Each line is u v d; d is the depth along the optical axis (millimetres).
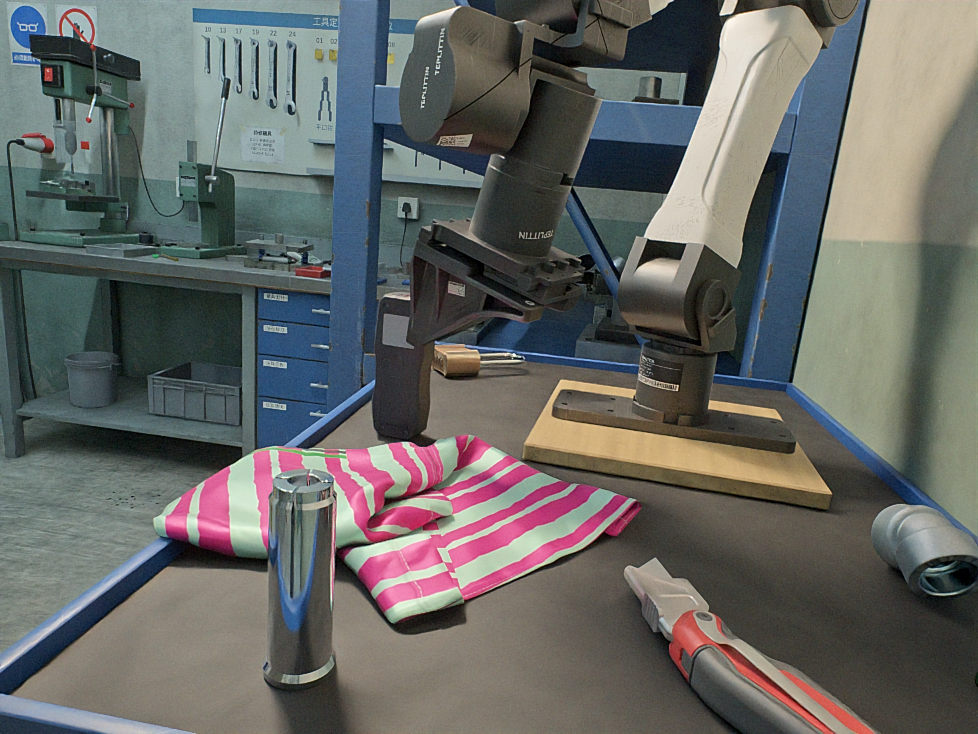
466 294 462
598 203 2763
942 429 483
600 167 1216
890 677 292
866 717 266
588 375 803
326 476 252
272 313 2388
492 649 287
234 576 324
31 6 2940
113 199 2755
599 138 796
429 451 462
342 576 332
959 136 509
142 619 286
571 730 246
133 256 2473
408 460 443
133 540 2170
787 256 794
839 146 764
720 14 547
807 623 327
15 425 2680
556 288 436
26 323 3311
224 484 386
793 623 326
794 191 776
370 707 248
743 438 539
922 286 537
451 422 583
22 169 3127
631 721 253
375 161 859
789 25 504
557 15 385
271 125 2883
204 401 2697
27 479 2530
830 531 433
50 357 3334
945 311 498
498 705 255
